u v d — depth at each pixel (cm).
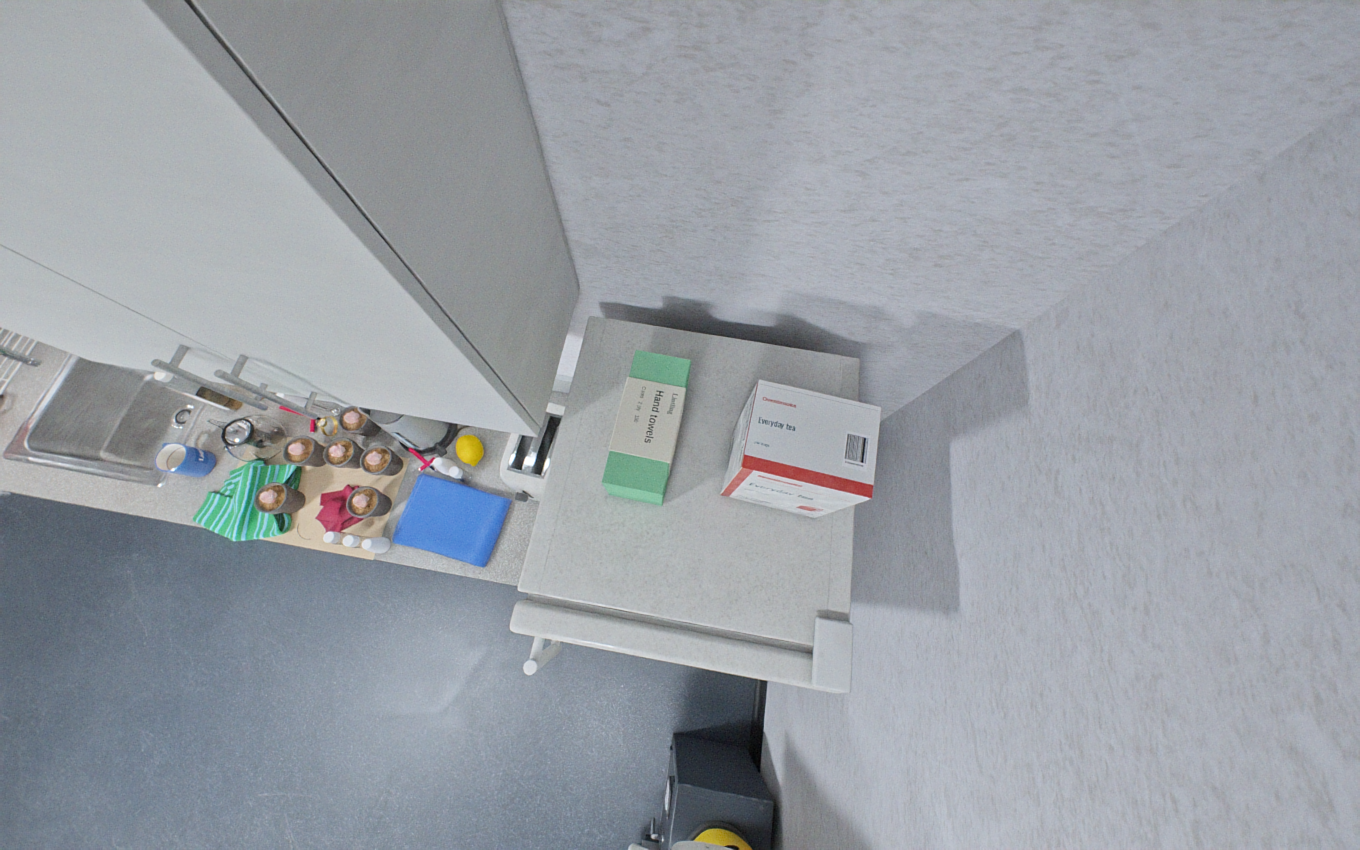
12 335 131.7
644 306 87.3
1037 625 61.0
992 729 65.6
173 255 36.9
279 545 208.8
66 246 38.7
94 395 142.5
